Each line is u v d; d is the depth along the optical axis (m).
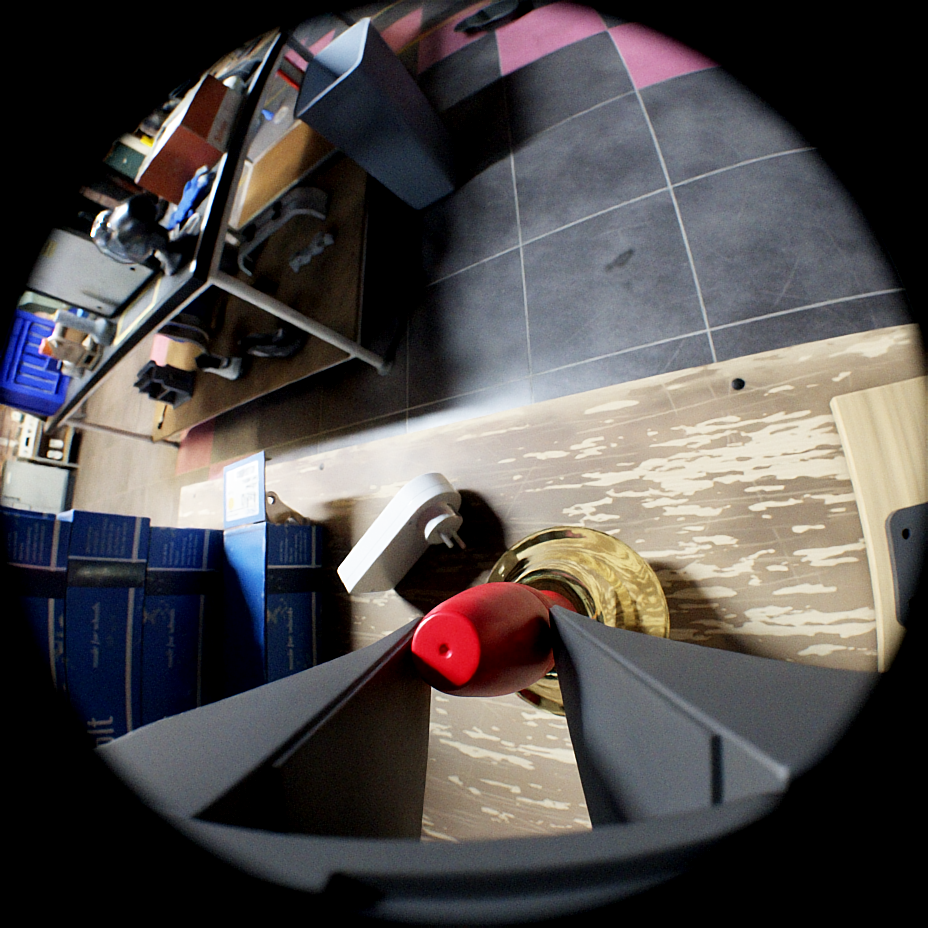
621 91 1.280
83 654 0.322
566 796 0.277
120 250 0.898
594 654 0.061
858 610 0.209
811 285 0.889
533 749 0.298
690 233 1.076
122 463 3.277
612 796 0.054
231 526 0.443
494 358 1.357
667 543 0.278
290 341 1.635
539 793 0.288
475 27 1.755
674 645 0.055
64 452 4.206
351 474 0.463
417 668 0.071
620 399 0.315
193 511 0.662
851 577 0.215
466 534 0.367
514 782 0.300
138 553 0.384
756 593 0.243
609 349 1.149
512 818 0.294
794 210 0.929
